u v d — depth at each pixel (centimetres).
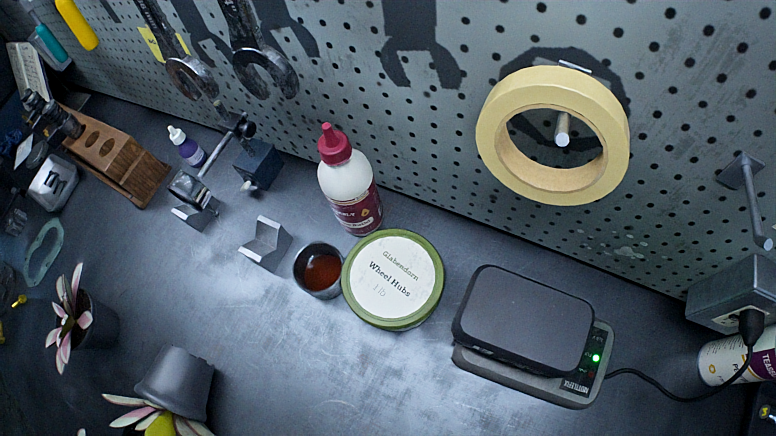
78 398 43.6
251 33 25.6
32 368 46.5
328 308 47.1
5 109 83.6
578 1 17.0
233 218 55.2
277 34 32.0
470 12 21.6
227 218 55.4
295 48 32.9
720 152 19.1
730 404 32.1
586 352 35.9
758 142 16.3
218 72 43.2
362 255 41.2
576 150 27.9
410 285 39.0
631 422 34.8
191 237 54.7
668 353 37.6
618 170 20.6
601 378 34.2
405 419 39.7
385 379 42.2
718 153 19.3
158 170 59.2
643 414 34.8
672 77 17.3
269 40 33.3
